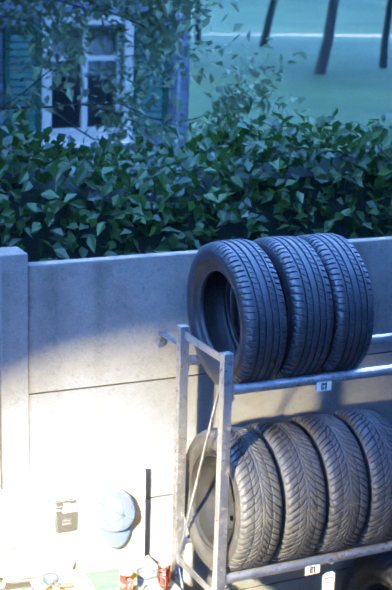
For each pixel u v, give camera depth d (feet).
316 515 16.566
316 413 19.177
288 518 16.429
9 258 16.411
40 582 17.337
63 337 17.078
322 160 23.763
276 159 22.947
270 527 16.284
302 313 15.754
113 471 17.909
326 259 16.198
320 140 22.841
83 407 17.461
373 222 23.726
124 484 17.734
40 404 17.170
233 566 16.502
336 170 23.578
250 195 22.471
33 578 17.445
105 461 17.815
